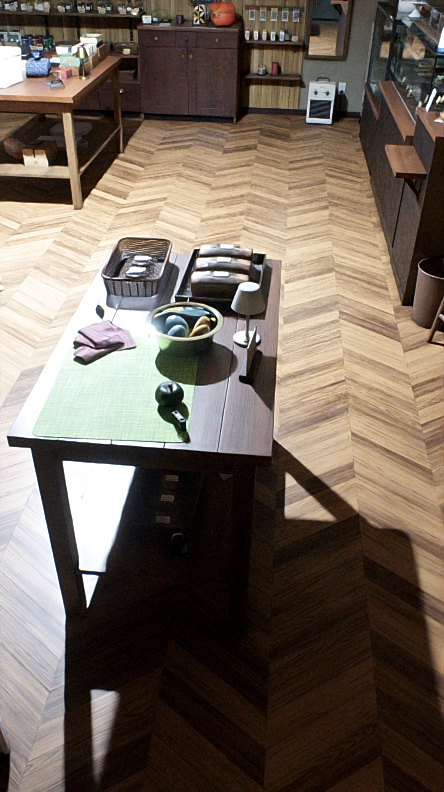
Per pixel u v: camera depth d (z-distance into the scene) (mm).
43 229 4358
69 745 1676
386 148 3564
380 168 4686
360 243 4266
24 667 1847
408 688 1817
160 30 6131
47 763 1639
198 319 1890
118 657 1877
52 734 1697
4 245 4142
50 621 1968
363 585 2095
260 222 4522
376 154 4933
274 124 6624
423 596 2065
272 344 1857
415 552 2207
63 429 1536
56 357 1783
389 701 1786
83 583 1963
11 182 5092
